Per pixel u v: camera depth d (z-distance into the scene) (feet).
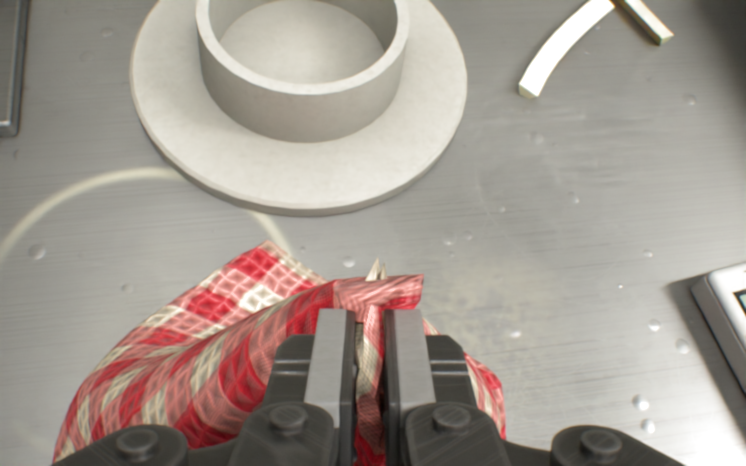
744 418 1.131
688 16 1.545
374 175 1.219
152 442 0.293
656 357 1.163
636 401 1.125
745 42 1.528
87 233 1.156
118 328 1.089
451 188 1.271
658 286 1.225
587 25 1.472
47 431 1.009
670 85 1.444
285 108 1.156
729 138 1.397
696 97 1.437
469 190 1.273
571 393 1.120
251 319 0.611
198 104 1.247
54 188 1.186
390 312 0.439
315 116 1.174
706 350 1.179
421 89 1.316
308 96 1.131
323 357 0.383
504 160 1.312
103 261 1.136
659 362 1.160
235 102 1.191
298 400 0.367
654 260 1.248
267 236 1.188
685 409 1.127
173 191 1.208
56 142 1.227
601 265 1.232
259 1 1.358
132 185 1.205
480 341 1.143
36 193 1.178
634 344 1.170
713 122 1.411
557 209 1.275
